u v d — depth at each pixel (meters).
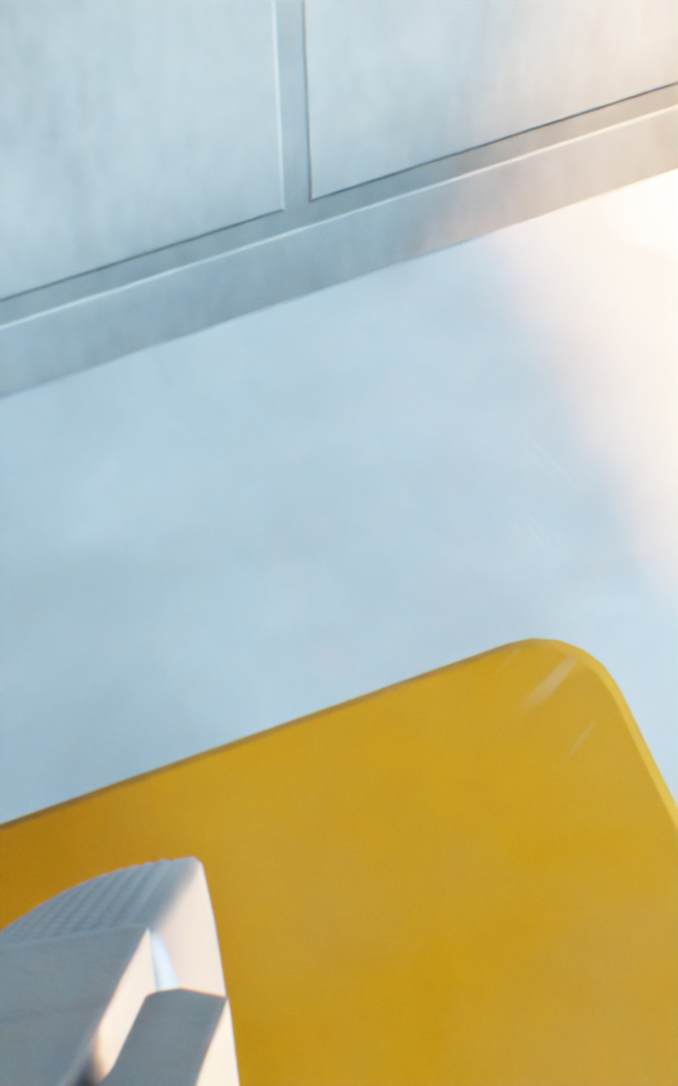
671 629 0.819
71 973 0.116
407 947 0.545
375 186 0.951
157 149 0.888
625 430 0.878
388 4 0.903
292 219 0.939
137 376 0.879
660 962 0.547
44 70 0.844
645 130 1.008
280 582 0.821
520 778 0.578
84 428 0.860
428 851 0.562
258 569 0.824
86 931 0.123
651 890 0.560
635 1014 0.538
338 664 0.800
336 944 0.544
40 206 0.876
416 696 0.591
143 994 0.119
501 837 0.566
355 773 0.575
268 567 0.825
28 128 0.854
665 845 0.568
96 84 0.858
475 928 0.550
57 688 0.785
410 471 0.858
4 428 0.858
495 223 0.995
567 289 0.924
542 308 0.917
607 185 1.015
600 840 0.568
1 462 0.847
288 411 0.873
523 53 0.950
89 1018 0.109
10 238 0.877
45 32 0.835
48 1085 0.101
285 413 0.872
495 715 0.589
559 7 0.946
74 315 0.912
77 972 0.116
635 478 0.863
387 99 0.929
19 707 0.779
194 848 0.558
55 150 0.865
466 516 0.846
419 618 0.815
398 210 0.964
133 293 0.921
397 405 0.878
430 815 0.569
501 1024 0.534
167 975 0.123
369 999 0.536
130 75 0.863
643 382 0.895
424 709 0.589
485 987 0.540
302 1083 0.522
